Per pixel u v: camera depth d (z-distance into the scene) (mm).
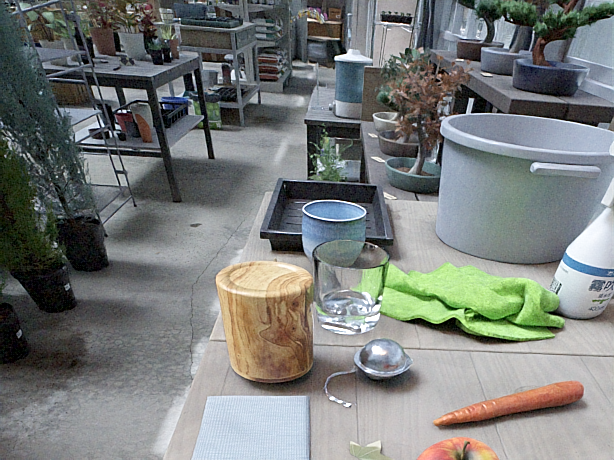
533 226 661
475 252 719
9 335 1597
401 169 1206
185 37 4215
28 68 1657
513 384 484
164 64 2846
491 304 544
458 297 554
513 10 825
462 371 495
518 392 475
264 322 382
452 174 671
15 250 1728
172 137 2985
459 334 551
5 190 1575
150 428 1477
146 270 2273
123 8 2702
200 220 2799
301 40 9799
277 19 6516
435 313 555
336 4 11341
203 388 445
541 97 861
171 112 3191
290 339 404
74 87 4872
